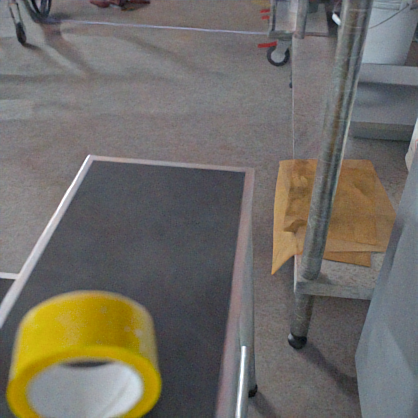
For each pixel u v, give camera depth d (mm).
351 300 1189
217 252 567
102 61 2250
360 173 1237
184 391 431
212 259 558
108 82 2082
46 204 1441
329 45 1918
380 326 816
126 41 2448
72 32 2524
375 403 807
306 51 1864
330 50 1878
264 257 1295
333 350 1077
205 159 1647
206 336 477
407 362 667
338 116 753
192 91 2038
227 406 424
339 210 1120
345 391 1002
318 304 1176
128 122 1825
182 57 2311
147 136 1752
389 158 1302
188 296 515
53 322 357
